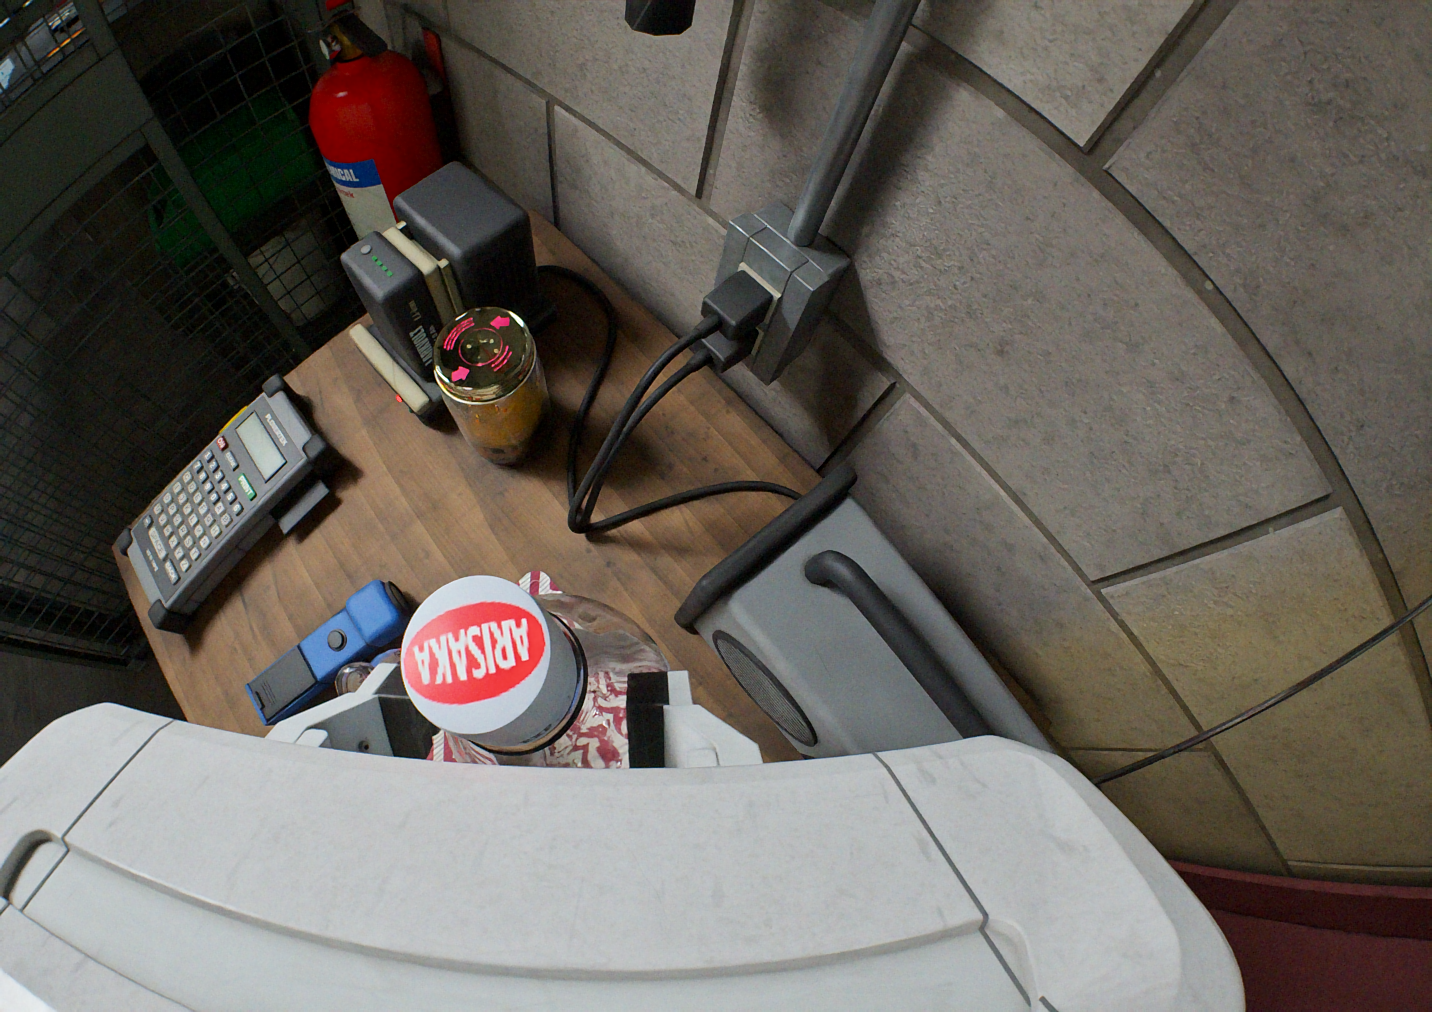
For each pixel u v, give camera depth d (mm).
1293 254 139
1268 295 159
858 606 299
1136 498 283
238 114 704
